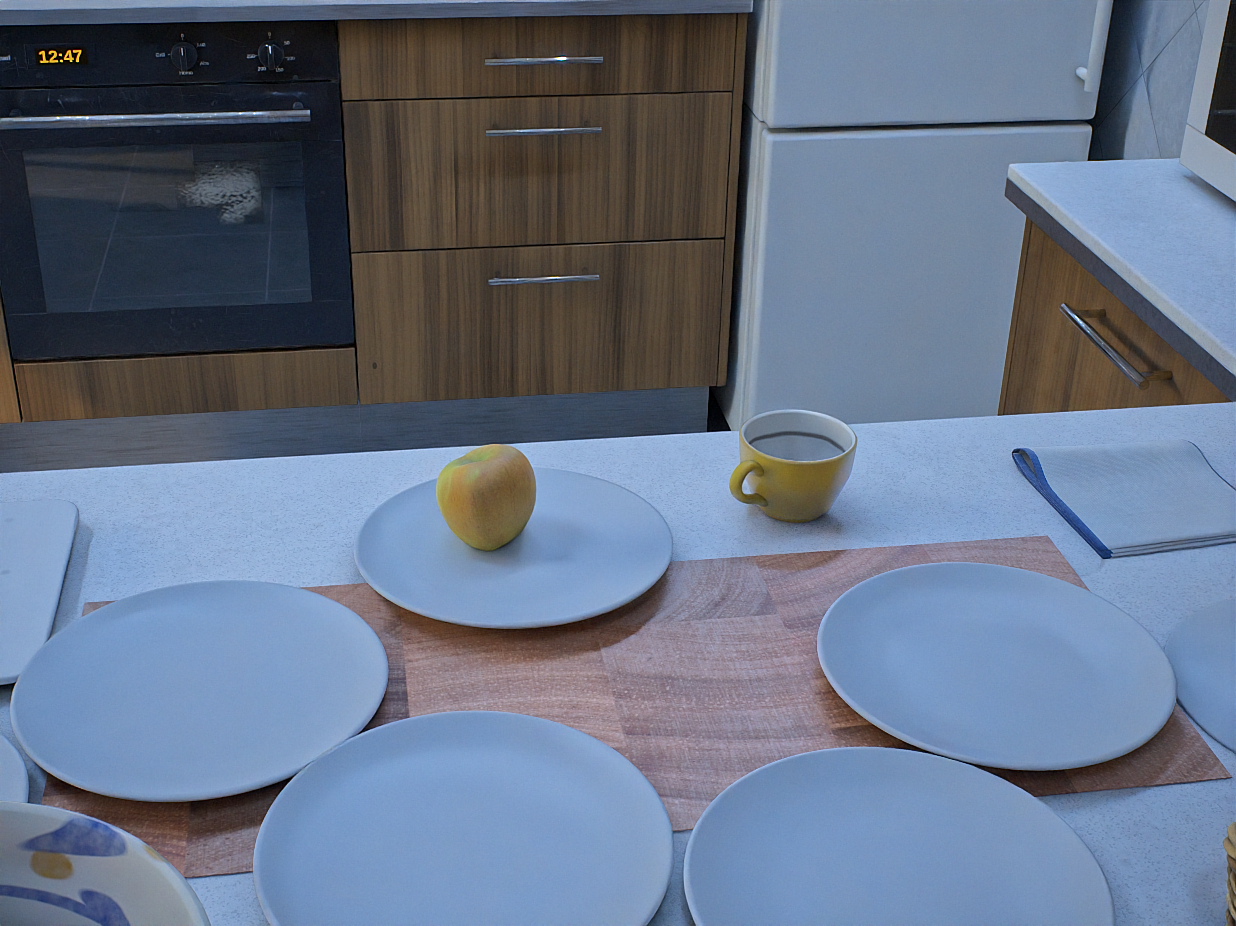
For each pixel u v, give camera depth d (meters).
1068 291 1.899
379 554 1.131
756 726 0.992
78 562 1.141
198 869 0.873
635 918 0.825
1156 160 1.994
